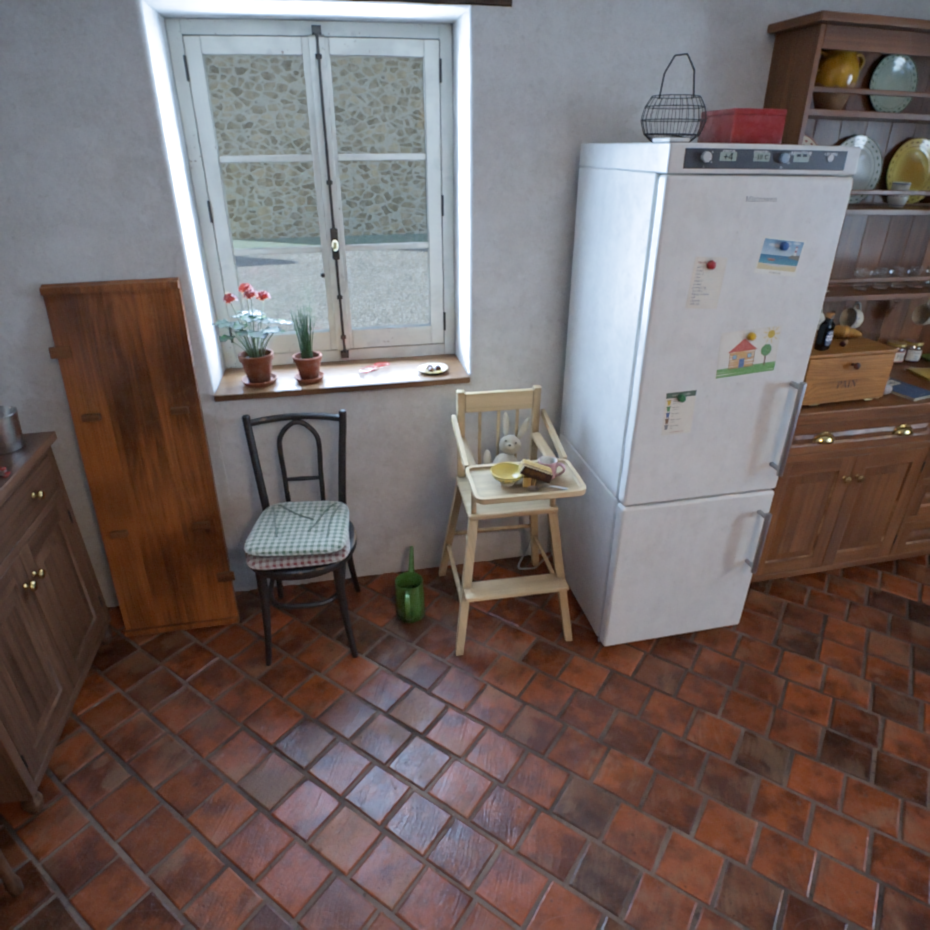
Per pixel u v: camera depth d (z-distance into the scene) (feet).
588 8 6.540
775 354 6.330
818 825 5.819
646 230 5.726
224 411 7.746
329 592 8.983
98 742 6.680
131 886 5.322
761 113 5.924
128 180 6.396
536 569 9.478
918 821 5.825
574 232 7.626
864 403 7.726
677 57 6.941
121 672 7.575
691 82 7.095
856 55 6.739
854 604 8.699
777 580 9.204
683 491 6.907
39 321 6.827
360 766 6.438
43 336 6.906
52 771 6.338
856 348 7.525
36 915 5.086
